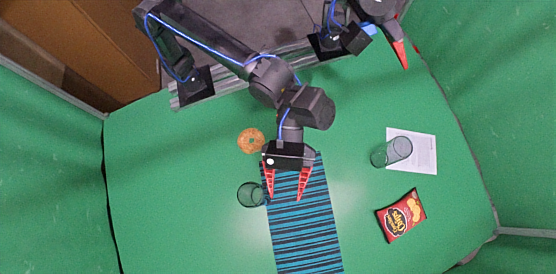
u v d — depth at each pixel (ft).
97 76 3.934
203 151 2.318
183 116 2.449
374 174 2.200
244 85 2.483
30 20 2.098
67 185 1.625
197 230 2.069
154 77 5.060
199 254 1.994
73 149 1.849
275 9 6.379
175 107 2.351
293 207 2.123
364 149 2.282
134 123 2.445
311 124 1.209
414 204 1.956
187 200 2.163
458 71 2.121
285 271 1.934
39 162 1.373
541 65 1.139
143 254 1.981
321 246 1.999
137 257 1.968
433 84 2.512
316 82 2.533
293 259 1.968
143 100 2.538
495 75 1.618
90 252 1.610
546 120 1.211
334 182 2.190
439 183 2.137
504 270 1.348
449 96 2.390
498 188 1.901
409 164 2.214
